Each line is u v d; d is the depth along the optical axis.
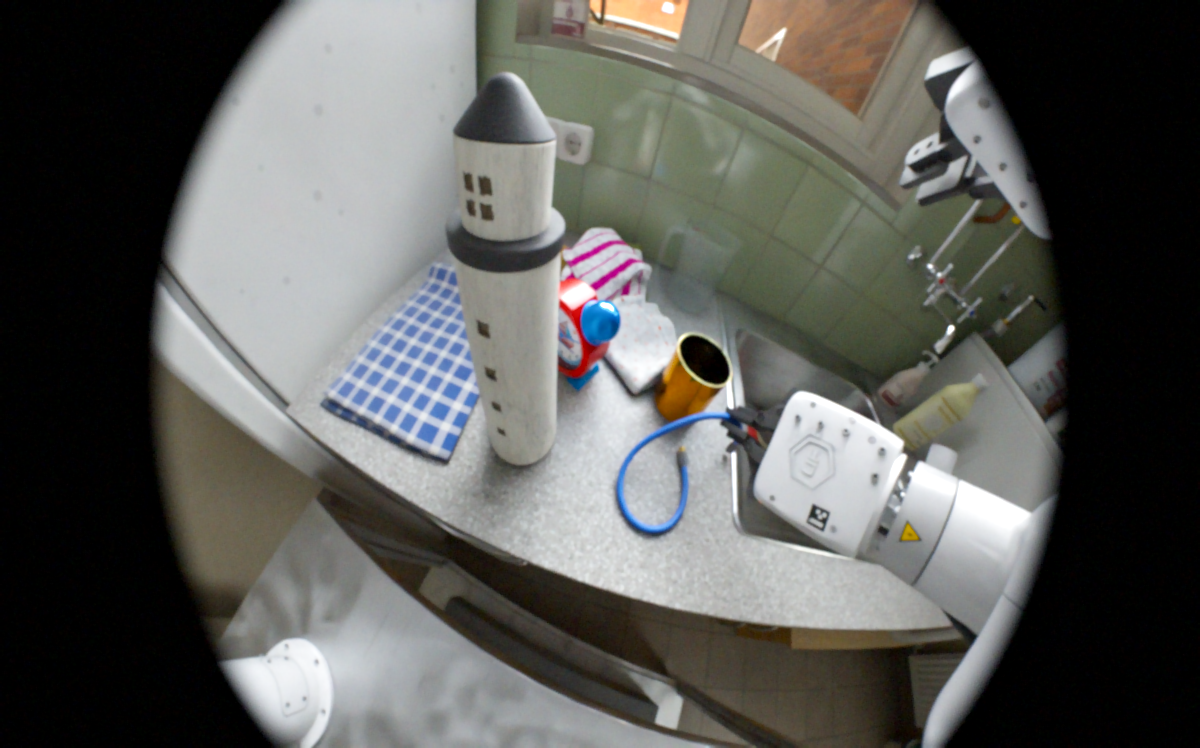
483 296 0.132
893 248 0.418
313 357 0.282
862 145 0.384
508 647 0.606
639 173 0.503
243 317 0.174
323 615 0.217
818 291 0.549
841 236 0.452
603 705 0.280
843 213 0.421
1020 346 0.372
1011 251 0.281
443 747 0.186
